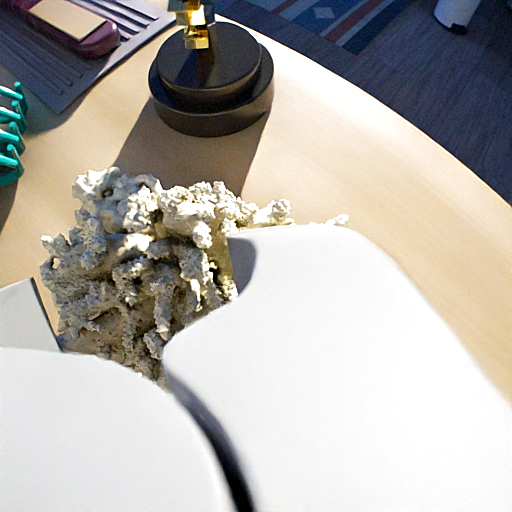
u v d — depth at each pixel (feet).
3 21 0.803
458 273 0.562
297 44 3.835
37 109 0.694
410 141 0.632
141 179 0.486
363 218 0.594
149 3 0.762
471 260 0.566
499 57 3.818
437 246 0.576
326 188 0.611
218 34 0.583
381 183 0.610
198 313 0.468
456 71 3.714
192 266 0.388
